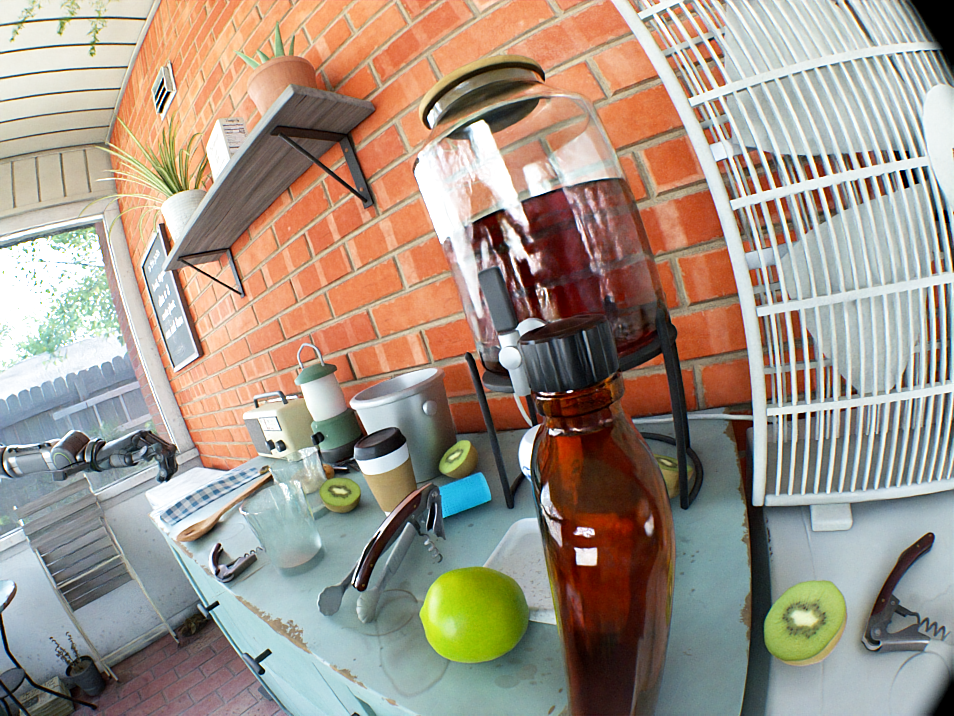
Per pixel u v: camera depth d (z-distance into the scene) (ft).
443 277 1.999
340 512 1.699
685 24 0.764
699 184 1.041
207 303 4.015
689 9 0.713
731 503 0.747
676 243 1.183
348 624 0.963
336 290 2.562
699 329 1.219
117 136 4.976
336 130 1.961
